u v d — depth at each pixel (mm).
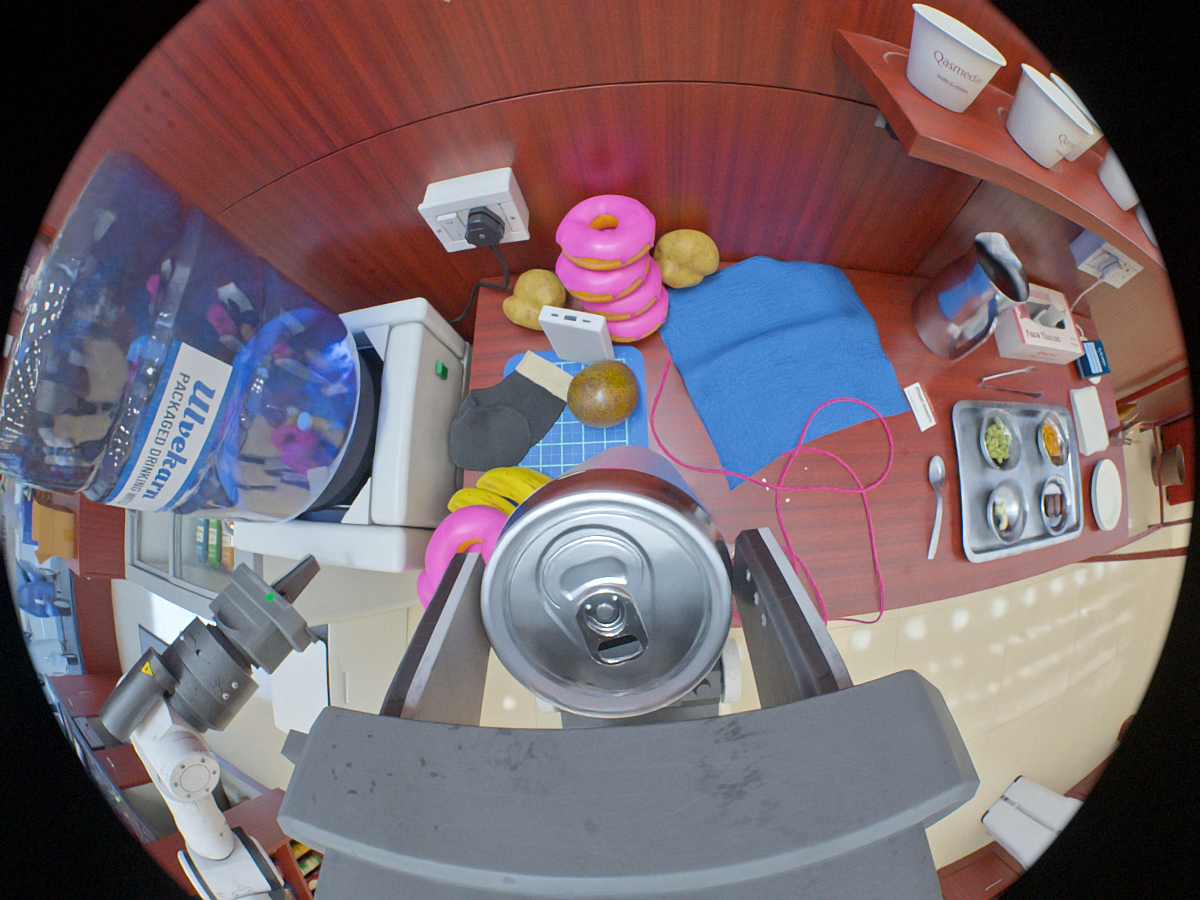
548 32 228
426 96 281
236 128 239
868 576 454
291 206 383
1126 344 455
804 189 397
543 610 104
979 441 457
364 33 194
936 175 314
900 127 172
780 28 203
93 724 856
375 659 1202
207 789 177
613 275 427
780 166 369
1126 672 783
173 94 151
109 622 1647
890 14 148
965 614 1154
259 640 277
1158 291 232
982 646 1110
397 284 597
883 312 510
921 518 455
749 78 264
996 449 433
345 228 449
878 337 498
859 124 284
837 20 177
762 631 88
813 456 491
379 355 544
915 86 162
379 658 1225
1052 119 97
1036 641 1046
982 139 152
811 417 494
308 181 352
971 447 457
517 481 465
